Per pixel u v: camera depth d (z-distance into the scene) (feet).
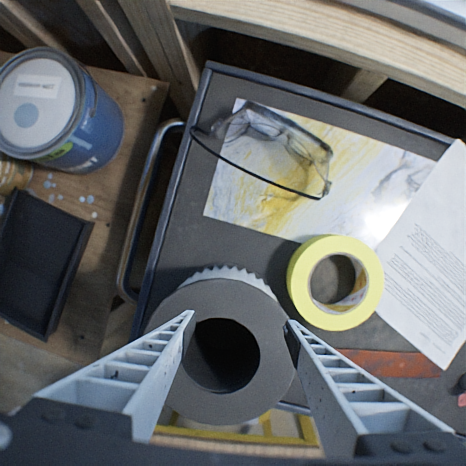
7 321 2.066
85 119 1.595
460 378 1.634
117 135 2.041
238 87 1.594
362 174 1.595
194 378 1.223
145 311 1.651
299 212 1.610
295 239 1.616
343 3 1.292
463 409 1.642
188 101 2.647
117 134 2.036
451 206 1.590
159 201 3.341
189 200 1.623
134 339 1.631
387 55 1.298
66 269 2.152
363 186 1.598
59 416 0.202
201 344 1.565
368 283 1.460
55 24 2.020
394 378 1.641
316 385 0.348
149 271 1.615
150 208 3.347
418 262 1.606
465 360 1.629
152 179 1.880
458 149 1.560
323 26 1.299
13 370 4.953
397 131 1.587
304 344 0.439
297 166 1.600
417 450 0.198
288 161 1.600
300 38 1.334
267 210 1.612
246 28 1.372
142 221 1.901
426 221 1.596
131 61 2.069
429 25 1.200
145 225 3.357
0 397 4.983
